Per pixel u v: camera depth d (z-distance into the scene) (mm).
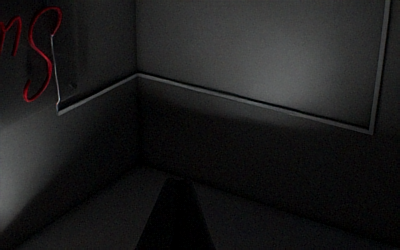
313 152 2364
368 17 2054
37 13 2061
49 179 2368
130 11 2556
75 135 2443
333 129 2281
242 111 2476
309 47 2216
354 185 2315
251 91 2419
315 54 2213
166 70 2612
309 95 2286
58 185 2423
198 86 2551
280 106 2372
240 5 2309
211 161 2655
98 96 2511
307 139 2358
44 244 2308
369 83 2138
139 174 2803
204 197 2632
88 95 2454
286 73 2306
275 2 2226
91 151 2557
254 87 2405
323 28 2160
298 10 2188
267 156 2488
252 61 2368
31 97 2138
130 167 2835
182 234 119
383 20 2017
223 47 2417
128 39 2591
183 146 2711
